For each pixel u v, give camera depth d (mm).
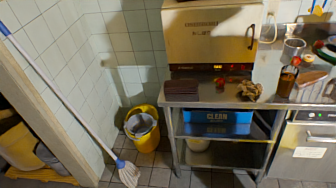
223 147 1541
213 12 937
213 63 1126
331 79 1023
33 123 1170
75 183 1672
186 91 1059
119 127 2079
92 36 1580
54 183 1742
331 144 1139
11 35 896
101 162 1740
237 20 945
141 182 1661
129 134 1682
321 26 1266
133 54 1640
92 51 1584
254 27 936
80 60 1440
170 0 1045
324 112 996
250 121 1258
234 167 1419
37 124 1171
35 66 986
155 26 1456
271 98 981
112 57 1688
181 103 1038
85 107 1507
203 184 1590
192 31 1013
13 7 944
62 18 1256
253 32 931
